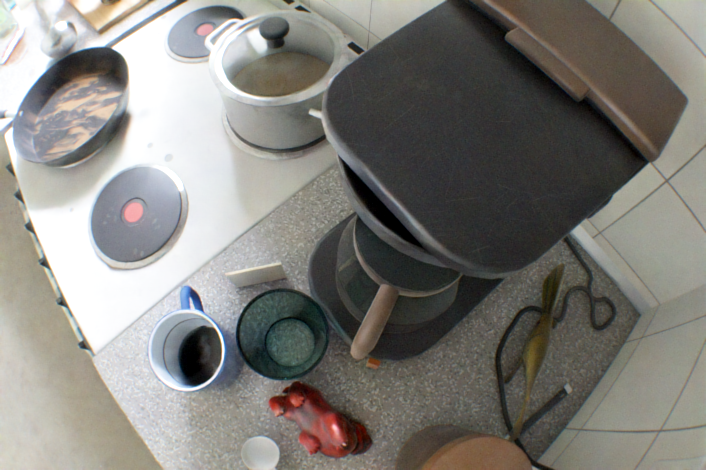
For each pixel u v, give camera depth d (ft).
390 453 1.356
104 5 2.266
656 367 1.088
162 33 2.221
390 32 1.856
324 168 1.844
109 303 1.590
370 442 1.316
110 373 1.444
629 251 1.453
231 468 1.323
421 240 0.612
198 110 1.975
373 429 1.393
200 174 1.831
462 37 0.753
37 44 2.233
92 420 3.792
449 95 0.691
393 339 1.399
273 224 1.703
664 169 1.088
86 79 2.039
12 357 3.991
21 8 2.455
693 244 1.111
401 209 0.610
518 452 0.947
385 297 1.036
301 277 1.618
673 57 0.819
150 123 1.948
